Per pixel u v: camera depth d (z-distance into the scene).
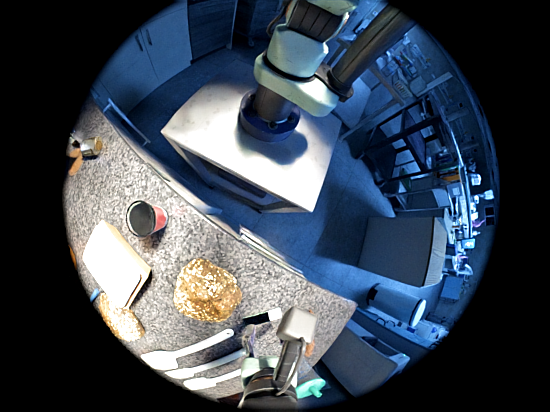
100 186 0.144
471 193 3.516
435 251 0.777
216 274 0.190
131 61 0.466
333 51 2.063
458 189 0.843
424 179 1.623
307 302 0.245
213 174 0.852
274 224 1.160
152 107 0.917
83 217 0.118
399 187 1.578
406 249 0.957
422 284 0.681
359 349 0.486
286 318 0.079
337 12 0.080
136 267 0.132
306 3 0.080
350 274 1.349
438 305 2.675
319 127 0.436
